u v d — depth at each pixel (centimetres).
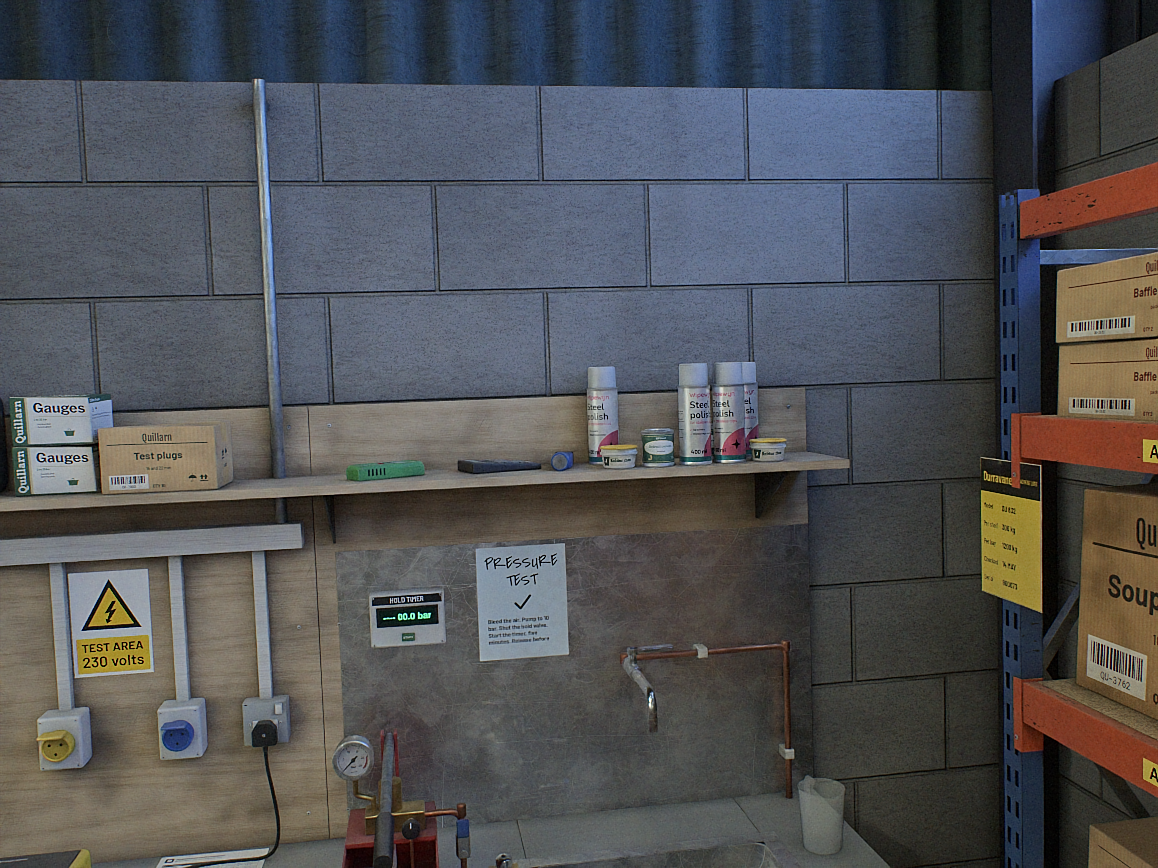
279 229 202.6
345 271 205.1
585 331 213.7
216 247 200.8
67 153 195.5
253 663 204.2
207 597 202.1
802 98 218.5
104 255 197.6
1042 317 221.3
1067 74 219.1
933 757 232.0
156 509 199.6
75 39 218.7
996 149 224.2
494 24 232.6
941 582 229.9
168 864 199.7
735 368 198.5
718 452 200.2
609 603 215.3
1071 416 146.6
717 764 221.2
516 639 212.4
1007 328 154.3
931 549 229.1
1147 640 137.5
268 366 198.3
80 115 195.5
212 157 199.8
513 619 212.0
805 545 221.7
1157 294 128.4
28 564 196.3
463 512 209.4
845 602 226.4
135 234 198.3
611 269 213.8
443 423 207.7
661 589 217.0
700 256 216.8
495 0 231.9
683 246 216.1
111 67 216.9
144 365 199.9
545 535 212.4
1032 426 149.1
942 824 233.3
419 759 210.6
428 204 207.0
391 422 206.0
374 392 207.3
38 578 196.8
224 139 200.0
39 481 181.4
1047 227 143.6
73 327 197.4
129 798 201.7
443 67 229.0
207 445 181.8
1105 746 136.1
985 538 162.4
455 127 207.0
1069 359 146.8
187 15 218.7
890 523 227.2
